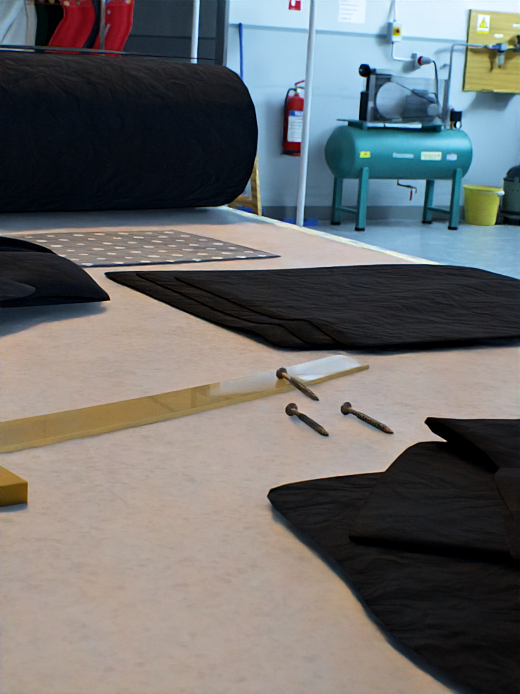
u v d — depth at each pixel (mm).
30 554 467
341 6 8993
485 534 482
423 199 9661
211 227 1382
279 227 1415
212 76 1464
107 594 437
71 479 551
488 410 703
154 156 1399
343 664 396
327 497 532
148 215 1452
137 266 1104
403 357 819
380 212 9502
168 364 764
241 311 919
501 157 9929
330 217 9305
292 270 1112
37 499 524
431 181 9355
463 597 437
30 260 887
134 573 456
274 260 1182
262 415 667
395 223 9343
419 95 8805
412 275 1114
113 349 794
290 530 507
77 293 891
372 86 8613
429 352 838
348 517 508
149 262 1113
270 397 703
